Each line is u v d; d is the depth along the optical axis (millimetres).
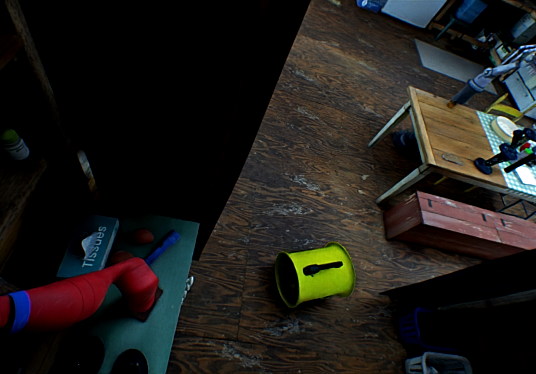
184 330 1789
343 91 3538
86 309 588
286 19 562
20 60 637
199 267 2001
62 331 859
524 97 4621
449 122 2493
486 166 2260
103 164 1108
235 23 554
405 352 2150
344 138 3119
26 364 782
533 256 1379
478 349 2069
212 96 702
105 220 1071
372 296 2294
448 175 2329
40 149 806
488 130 2626
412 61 4481
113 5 541
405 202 2495
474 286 1822
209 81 681
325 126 3121
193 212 1305
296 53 3632
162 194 1148
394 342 2162
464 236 2405
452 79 4594
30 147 801
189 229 1225
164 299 1067
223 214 2251
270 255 2203
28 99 735
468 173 2212
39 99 732
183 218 1319
